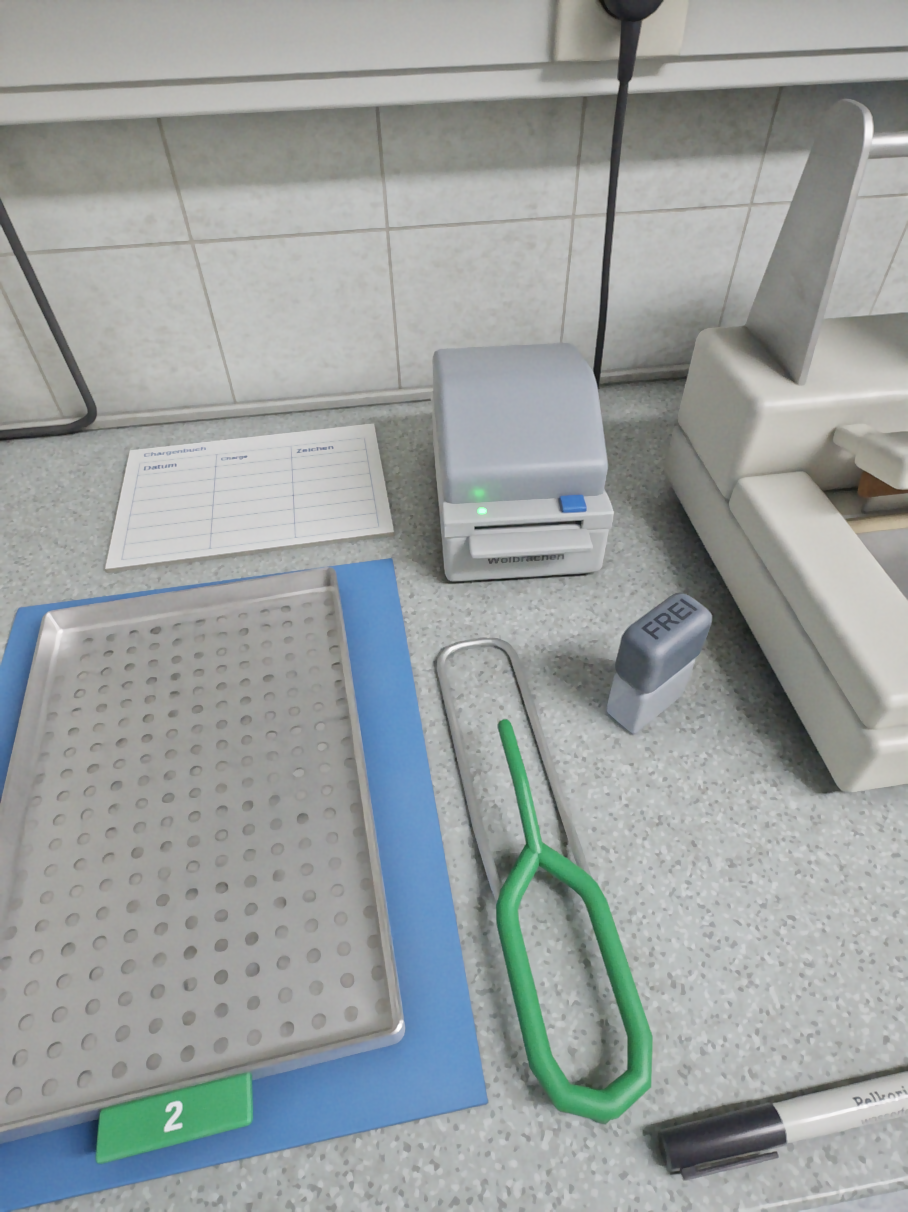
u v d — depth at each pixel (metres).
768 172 0.583
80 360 0.611
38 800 0.401
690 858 0.380
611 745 0.427
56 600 0.510
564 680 0.459
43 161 0.506
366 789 0.383
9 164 0.504
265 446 0.626
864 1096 0.298
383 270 0.594
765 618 0.445
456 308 0.626
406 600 0.507
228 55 0.433
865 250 0.643
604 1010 0.332
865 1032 0.326
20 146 0.497
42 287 0.565
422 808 0.397
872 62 0.489
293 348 0.631
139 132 0.502
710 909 0.363
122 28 0.417
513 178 0.558
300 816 0.393
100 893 0.365
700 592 0.510
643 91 0.482
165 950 0.346
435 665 0.468
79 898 0.363
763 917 0.360
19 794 0.397
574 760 0.420
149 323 0.597
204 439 0.641
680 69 0.476
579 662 0.469
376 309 0.617
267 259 0.574
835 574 0.401
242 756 0.418
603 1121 0.291
